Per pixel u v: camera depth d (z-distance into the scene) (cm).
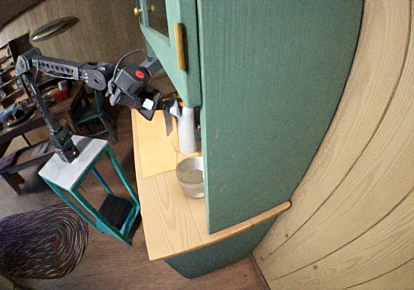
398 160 19.2
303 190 48.4
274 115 24.4
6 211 128.0
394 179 20.2
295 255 57.0
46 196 151.3
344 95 28.7
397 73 16.1
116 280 98.4
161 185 61.2
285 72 20.1
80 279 94.4
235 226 48.7
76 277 94.9
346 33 18.6
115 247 118.0
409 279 10.5
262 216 50.3
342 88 26.4
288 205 52.0
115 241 121.8
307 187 46.4
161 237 47.0
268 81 20.1
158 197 57.5
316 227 44.4
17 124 131.8
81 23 258.4
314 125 30.2
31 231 117.0
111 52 321.1
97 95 172.6
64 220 131.7
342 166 33.1
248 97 20.7
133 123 91.6
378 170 23.9
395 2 9.8
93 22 267.7
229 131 23.3
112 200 123.8
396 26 12.4
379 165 23.6
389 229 20.6
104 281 96.6
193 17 13.4
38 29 219.6
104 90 354.0
